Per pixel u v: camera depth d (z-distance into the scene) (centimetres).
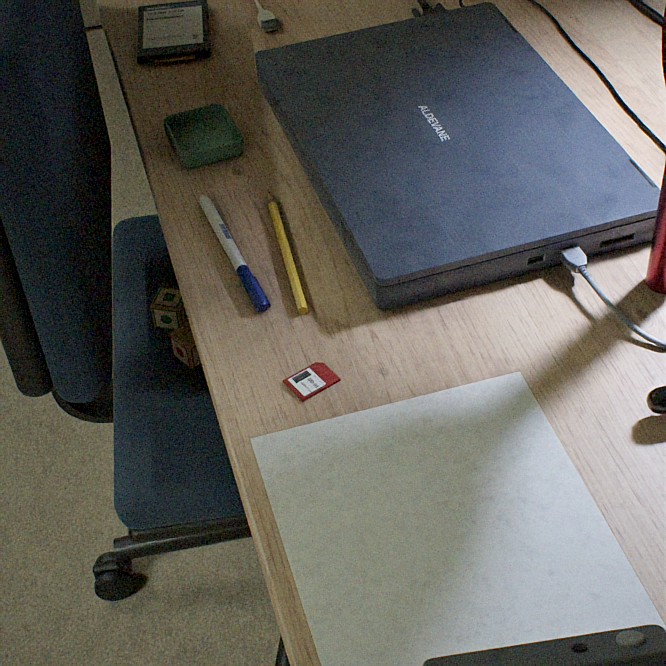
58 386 104.5
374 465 75.5
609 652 44.5
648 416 77.2
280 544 71.5
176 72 111.4
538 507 72.3
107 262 114.1
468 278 86.1
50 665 150.8
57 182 91.0
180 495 113.2
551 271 88.0
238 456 76.7
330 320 85.5
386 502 73.3
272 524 72.6
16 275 96.7
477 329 84.0
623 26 112.8
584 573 68.7
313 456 76.3
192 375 124.0
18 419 182.2
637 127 100.7
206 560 161.1
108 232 118.4
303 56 106.1
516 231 86.6
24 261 94.2
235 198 96.7
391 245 86.3
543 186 90.3
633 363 80.7
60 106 96.4
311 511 73.1
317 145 95.9
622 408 77.8
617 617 66.5
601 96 104.4
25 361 102.5
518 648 45.6
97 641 152.9
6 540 165.5
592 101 103.9
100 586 154.3
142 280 135.5
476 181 91.2
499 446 76.0
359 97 100.7
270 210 94.3
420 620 67.1
